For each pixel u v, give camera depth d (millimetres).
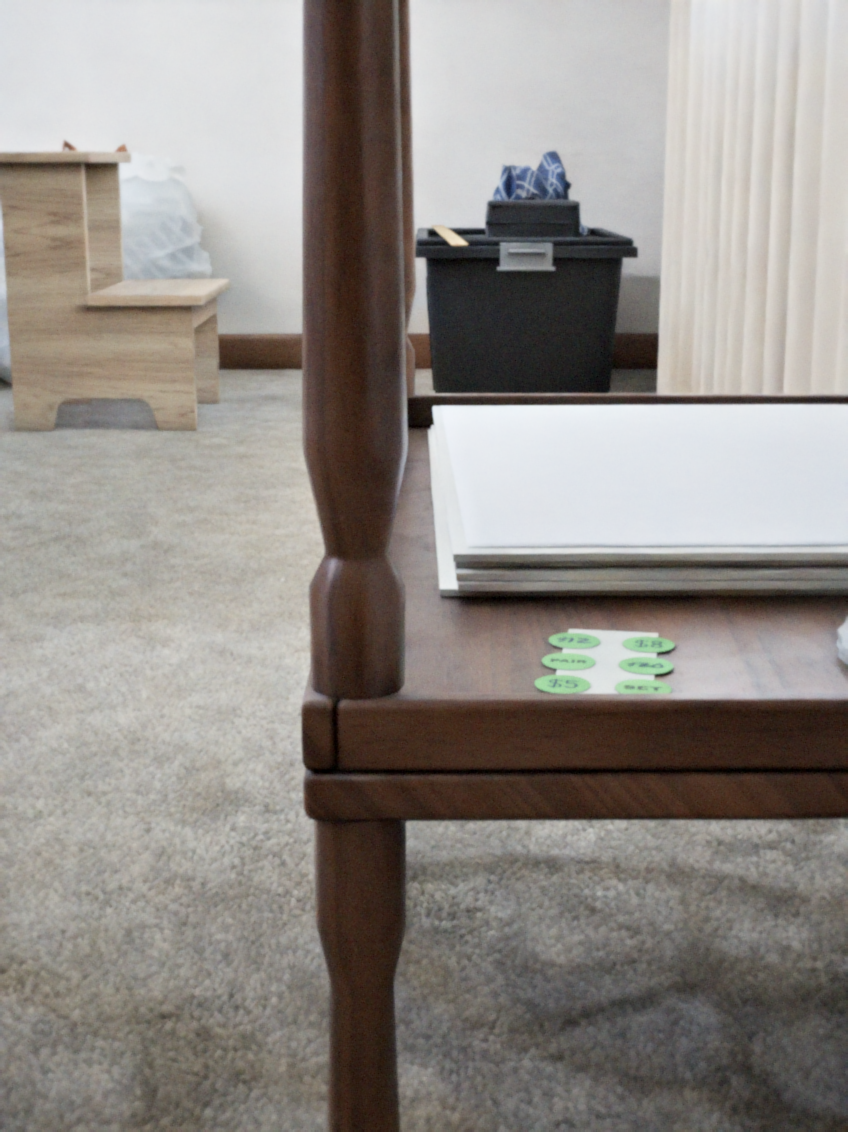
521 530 656
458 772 449
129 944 964
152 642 1574
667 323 2910
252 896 1025
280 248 3627
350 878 457
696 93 2594
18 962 941
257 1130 778
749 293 2121
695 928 983
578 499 717
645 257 3632
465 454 828
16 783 1215
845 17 1702
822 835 1120
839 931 979
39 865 1073
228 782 1216
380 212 412
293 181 3588
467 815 450
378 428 424
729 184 2301
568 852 1091
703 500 714
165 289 2863
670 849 1098
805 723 443
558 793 448
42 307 2775
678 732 443
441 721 442
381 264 415
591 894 1029
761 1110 792
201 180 3587
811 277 1893
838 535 646
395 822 459
